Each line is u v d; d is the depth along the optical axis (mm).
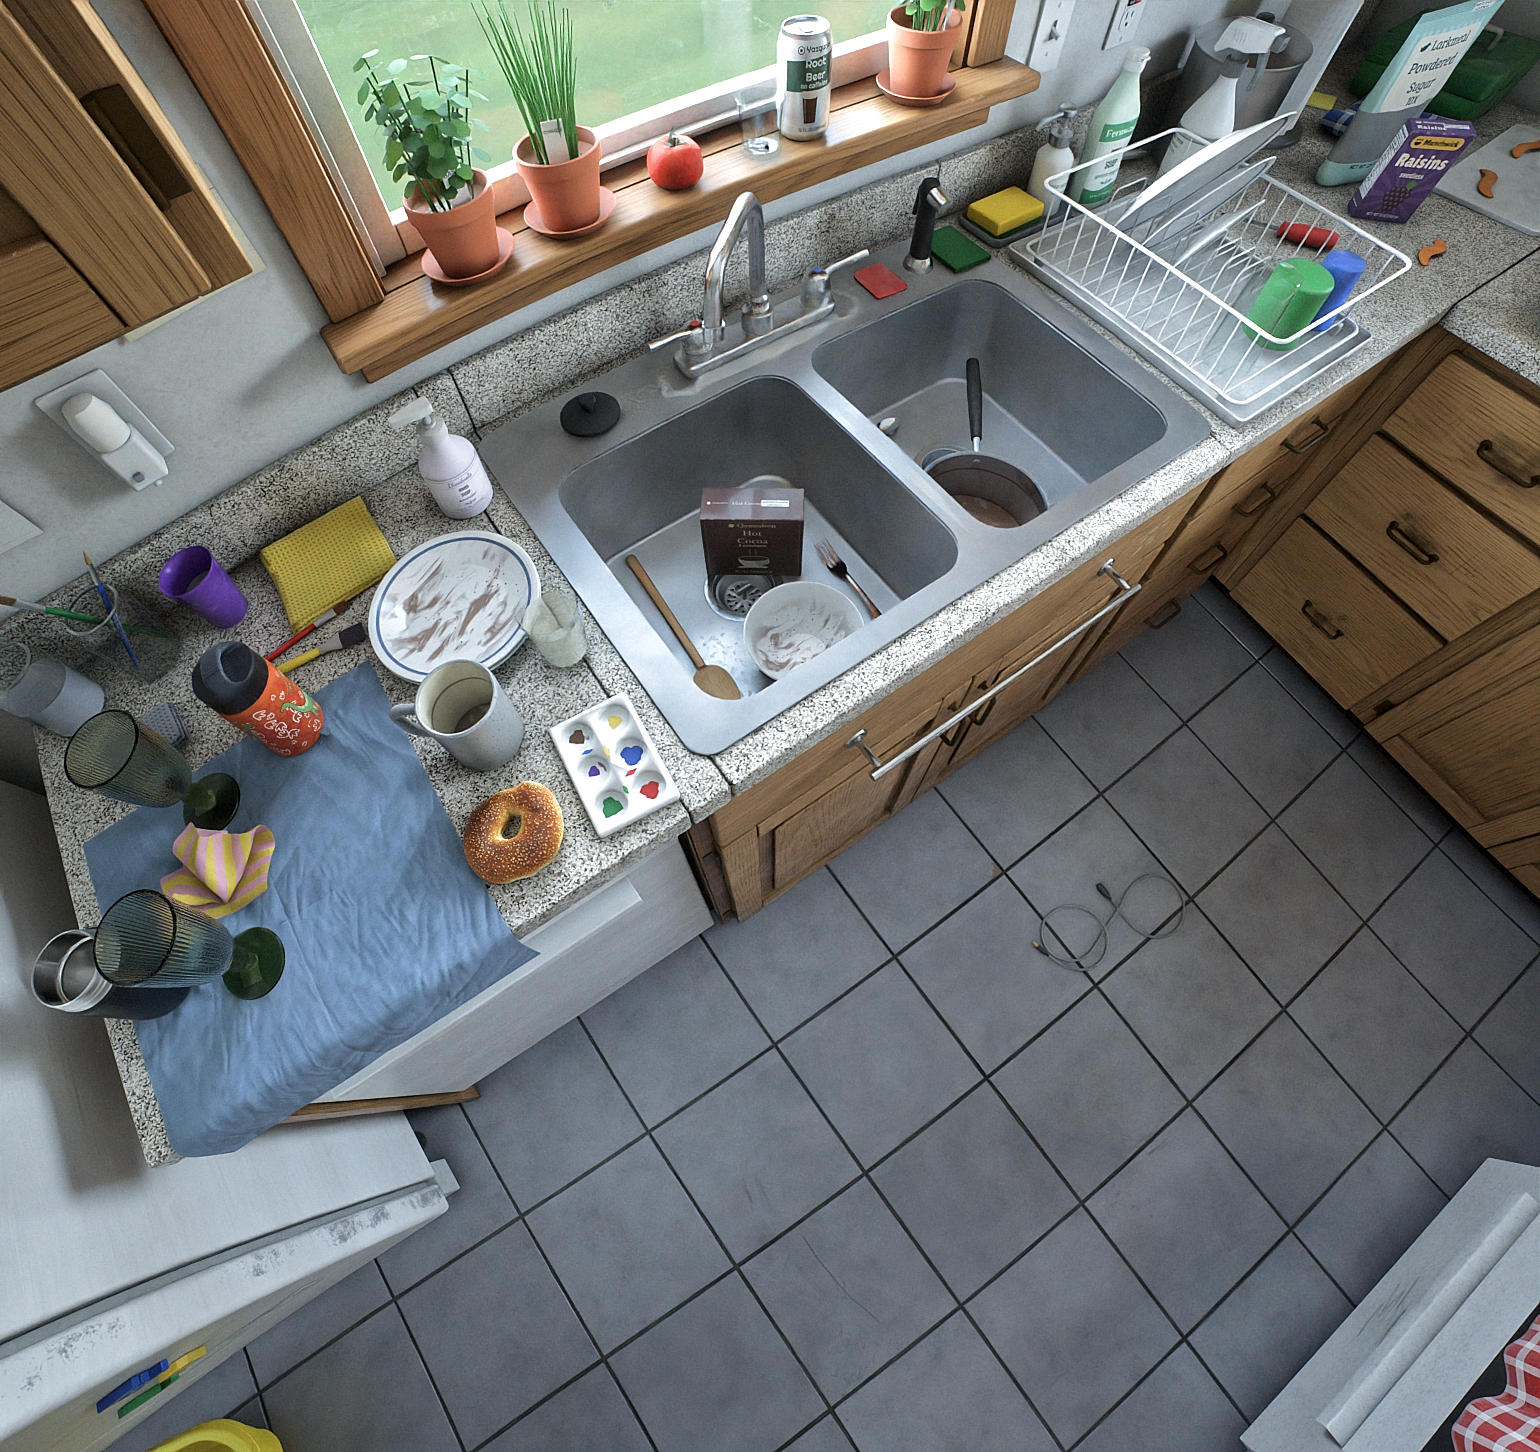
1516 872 1455
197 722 812
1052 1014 1507
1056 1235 1336
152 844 752
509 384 946
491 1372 1266
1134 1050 1469
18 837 833
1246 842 1634
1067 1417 1211
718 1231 1365
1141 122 1211
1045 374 1091
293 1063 659
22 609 770
